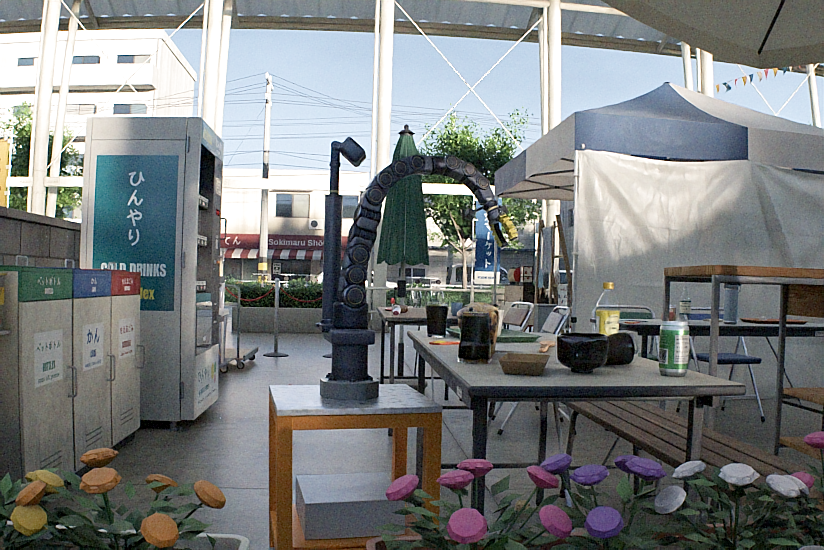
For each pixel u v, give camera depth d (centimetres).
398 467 208.4
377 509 177.6
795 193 536.9
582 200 522.1
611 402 280.8
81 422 279.2
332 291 194.0
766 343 536.0
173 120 383.0
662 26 318.0
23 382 224.8
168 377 385.3
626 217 523.1
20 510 59.1
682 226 527.0
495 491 71.6
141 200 382.2
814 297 258.4
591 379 143.3
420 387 267.1
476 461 70.3
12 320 223.1
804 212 539.2
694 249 529.5
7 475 66.9
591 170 520.4
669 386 135.3
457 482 68.1
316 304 1158.1
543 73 1237.4
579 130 520.2
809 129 580.2
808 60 344.1
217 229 446.9
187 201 384.6
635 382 139.4
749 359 440.9
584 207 522.9
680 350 148.1
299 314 1147.8
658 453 196.5
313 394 187.9
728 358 439.1
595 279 522.9
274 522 188.4
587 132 520.8
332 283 194.0
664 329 149.9
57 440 253.5
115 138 380.1
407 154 577.9
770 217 533.1
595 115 521.2
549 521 61.3
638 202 521.8
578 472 67.3
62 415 259.0
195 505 64.7
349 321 183.1
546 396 132.8
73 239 438.0
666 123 526.7
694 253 529.9
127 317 342.0
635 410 262.2
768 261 533.2
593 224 522.4
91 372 291.7
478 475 70.6
